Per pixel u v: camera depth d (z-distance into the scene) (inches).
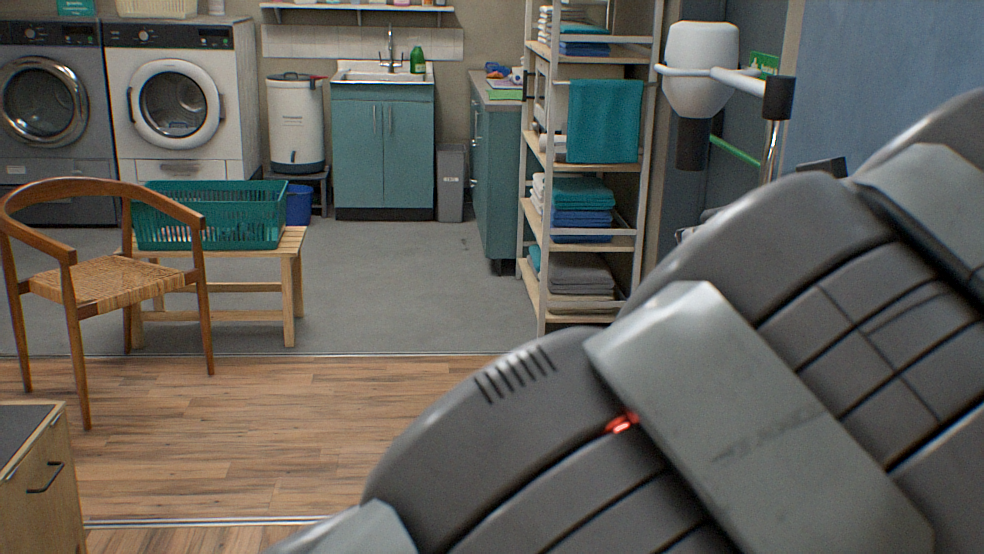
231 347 148.09
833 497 7.20
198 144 205.12
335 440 119.69
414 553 7.77
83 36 196.91
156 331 153.77
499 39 232.32
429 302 170.59
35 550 79.76
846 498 7.18
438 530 7.90
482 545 7.67
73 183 131.19
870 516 7.11
